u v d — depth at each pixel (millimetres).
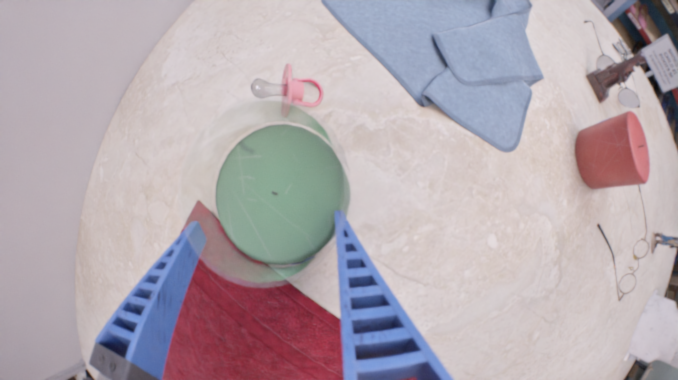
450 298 177
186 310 190
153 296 69
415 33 186
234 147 133
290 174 133
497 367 168
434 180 182
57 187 152
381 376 56
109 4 96
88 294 214
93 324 213
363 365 52
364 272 81
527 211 174
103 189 211
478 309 174
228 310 186
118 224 206
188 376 189
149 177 203
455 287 177
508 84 173
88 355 219
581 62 168
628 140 84
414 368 54
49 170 128
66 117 131
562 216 170
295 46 195
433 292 179
